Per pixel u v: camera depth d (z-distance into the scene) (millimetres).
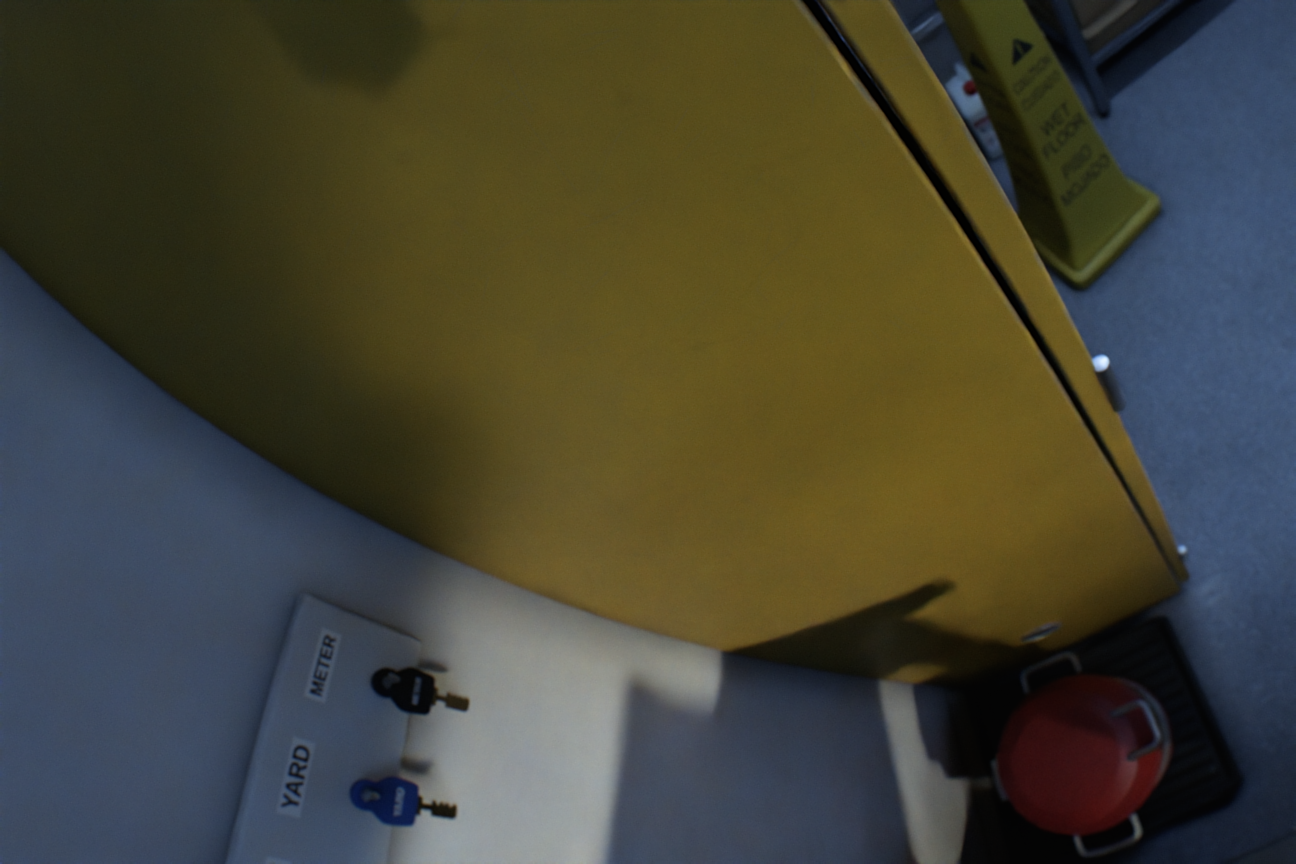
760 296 255
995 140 1761
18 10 162
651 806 321
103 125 191
